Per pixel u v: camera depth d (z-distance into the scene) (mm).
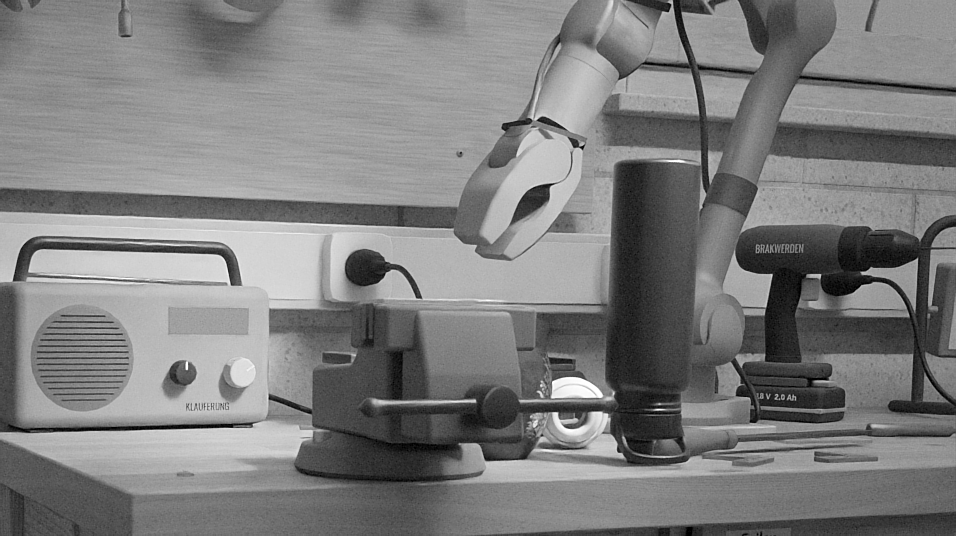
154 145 1768
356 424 1251
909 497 1411
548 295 1985
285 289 1845
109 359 1610
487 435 1156
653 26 1571
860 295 2180
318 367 1319
